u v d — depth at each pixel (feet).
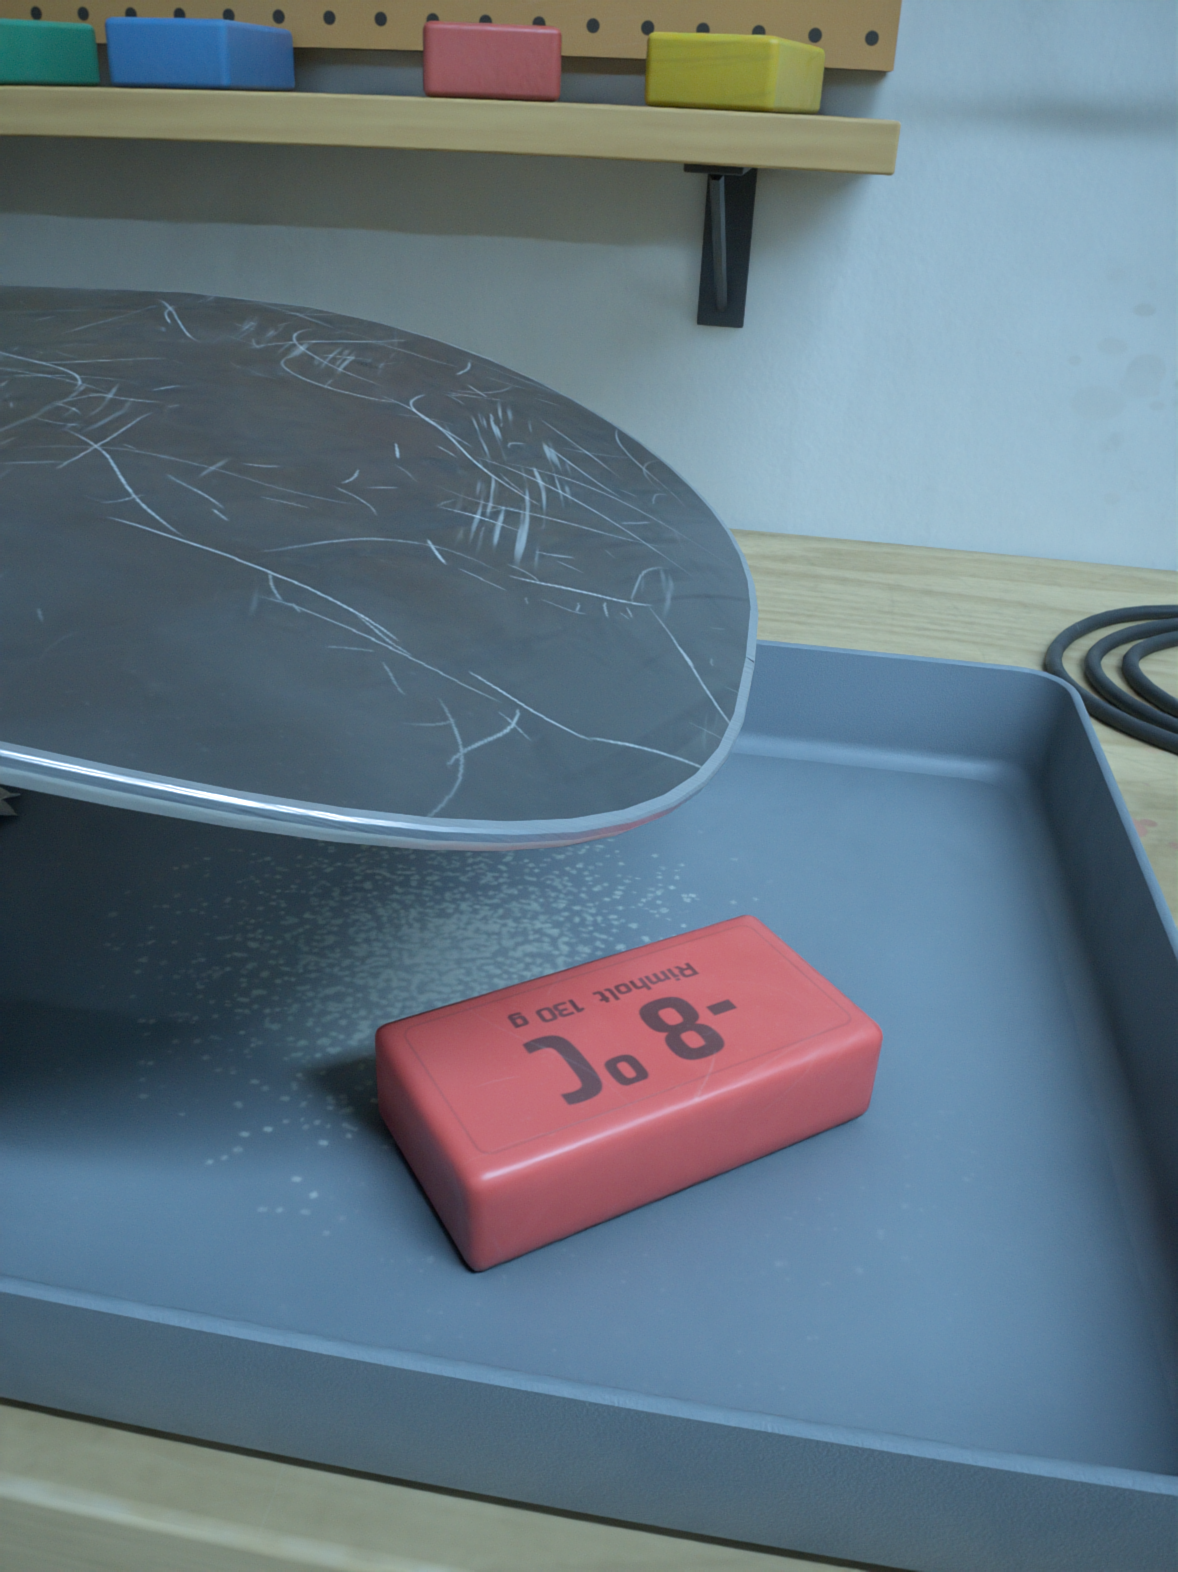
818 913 1.184
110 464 0.811
